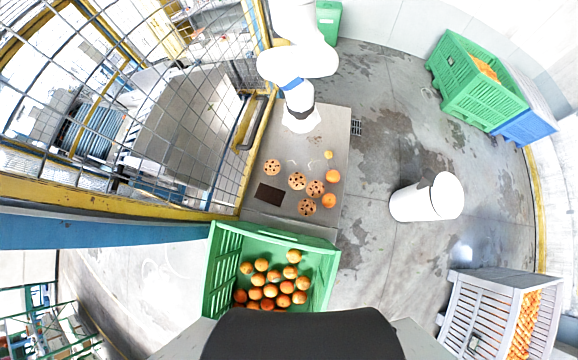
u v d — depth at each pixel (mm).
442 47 1222
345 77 1704
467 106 1198
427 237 1149
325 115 728
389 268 1128
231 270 513
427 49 1594
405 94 1583
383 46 1896
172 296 1188
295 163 673
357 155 1422
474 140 1334
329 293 310
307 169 665
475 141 1329
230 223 412
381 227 1234
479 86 886
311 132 709
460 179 1241
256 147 668
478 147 1303
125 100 999
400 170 1346
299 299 480
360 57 1814
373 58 1800
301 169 667
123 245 162
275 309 488
